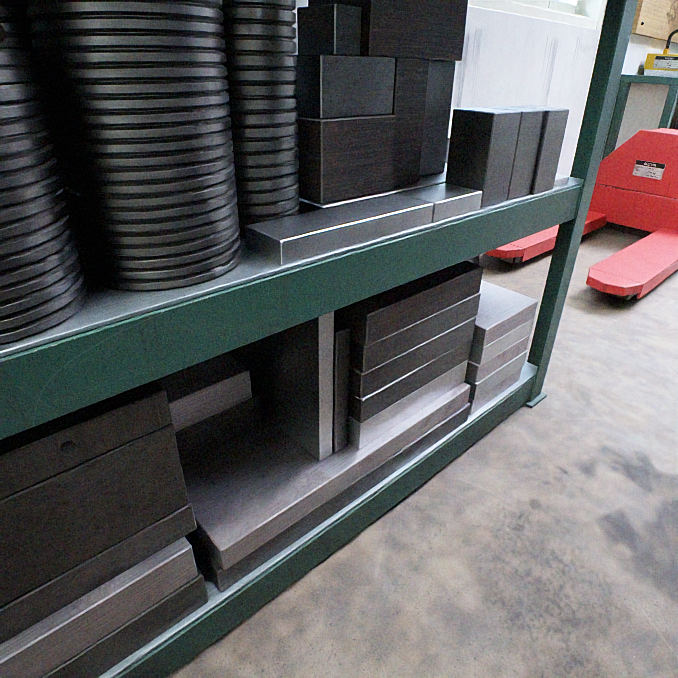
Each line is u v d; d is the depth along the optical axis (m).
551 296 0.935
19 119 0.281
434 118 0.654
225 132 0.381
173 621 0.520
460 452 0.855
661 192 1.842
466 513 0.756
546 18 1.570
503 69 1.499
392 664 0.558
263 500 0.590
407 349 0.656
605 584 0.649
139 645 0.497
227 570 0.551
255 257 0.453
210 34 0.339
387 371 0.644
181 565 0.499
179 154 0.346
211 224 0.387
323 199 0.534
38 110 0.294
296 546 0.618
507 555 0.690
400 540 0.711
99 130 0.323
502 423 0.949
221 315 0.401
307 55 0.486
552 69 1.689
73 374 0.334
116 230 0.357
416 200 0.560
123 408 0.407
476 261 1.649
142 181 0.345
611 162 1.941
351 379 0.628
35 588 0.409
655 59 2.137
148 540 0.475
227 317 0.405
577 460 0.861
